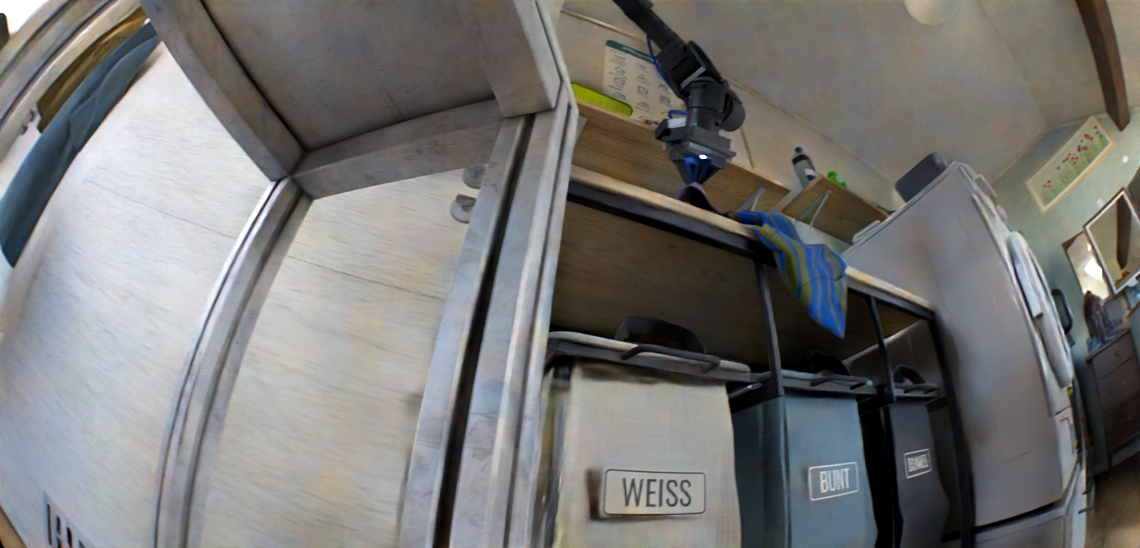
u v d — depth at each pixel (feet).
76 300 0.895
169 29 0.547
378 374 1.560
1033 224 5.339
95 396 0.787
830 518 1.280
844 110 6.278
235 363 0.782
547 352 1.256
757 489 1.359
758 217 1.839
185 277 1.355
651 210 1.581
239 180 1.740
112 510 0.562
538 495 1.081
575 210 1.654
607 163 3.528
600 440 1.207
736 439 1.612
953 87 5.205
